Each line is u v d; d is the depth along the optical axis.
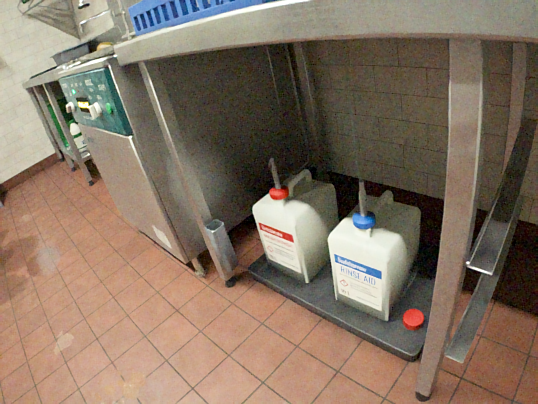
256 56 1.204
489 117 0.933
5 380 0.963
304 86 1.284
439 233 1.205
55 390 0.920
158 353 1.014
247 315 1.091
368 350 0.883
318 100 1.399
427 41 0.952
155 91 0.839
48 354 1.061
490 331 0.816
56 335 1.142
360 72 1.187
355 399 0.769
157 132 0.999
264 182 1.390
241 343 0.998
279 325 1.030
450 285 0.482
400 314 0.952
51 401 0.883
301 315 1.046
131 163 1.041
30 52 2.674
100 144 1.221
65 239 1.767
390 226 0.884
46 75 1.599
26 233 1.945
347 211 1.454
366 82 1.193
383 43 1.062
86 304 1.273
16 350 1.092
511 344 0.759
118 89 0.876
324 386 0.821
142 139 0.968
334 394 0.795
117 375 0.955
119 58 0.814
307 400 0.796
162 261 1.428
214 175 1.198
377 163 1.354
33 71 2.746
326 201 1.115
